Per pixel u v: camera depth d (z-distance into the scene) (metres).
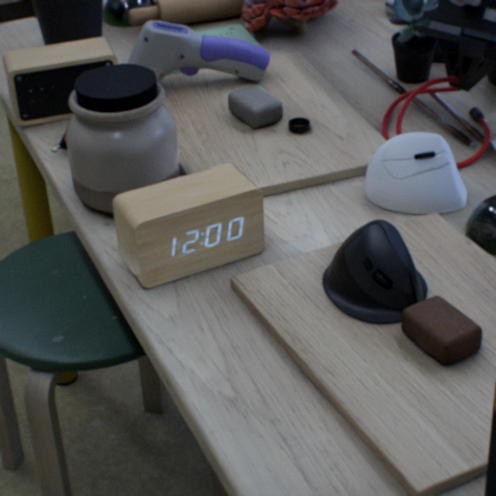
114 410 1.788
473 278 0.991
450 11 1.217
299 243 1.071
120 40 1.500
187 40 1.302
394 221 1.096
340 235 1.080
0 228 2.259
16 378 1.864
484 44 1.184
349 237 0.974
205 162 1.187
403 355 0.906
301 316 0.955
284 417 0.869
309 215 1.112
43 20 1.437
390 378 0.883
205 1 1.515
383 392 0.870
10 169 2.461
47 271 1.497
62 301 1.439
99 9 1.448
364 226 0.962
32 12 3.232
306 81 1.341
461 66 1.216
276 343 0.945
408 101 1.208
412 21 1.324
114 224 1.114
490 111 1.282
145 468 1.677
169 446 1.714
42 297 1.448
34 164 1.623
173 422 1.758
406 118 1.277
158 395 1.755
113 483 1.654
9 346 1.368
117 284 1.029
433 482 0.788
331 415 0.868
